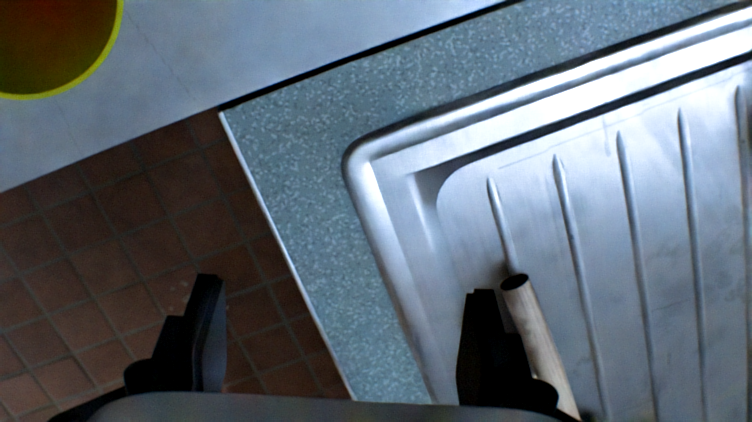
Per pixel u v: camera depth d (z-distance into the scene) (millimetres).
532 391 190
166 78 447
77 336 1590
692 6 482
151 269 1542
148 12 426
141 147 1412
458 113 487
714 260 598
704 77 514
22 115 441
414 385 599
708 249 591
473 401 205
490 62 478
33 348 1587
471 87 484
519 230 549
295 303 1644
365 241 526
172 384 182
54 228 1460
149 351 1641
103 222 1473
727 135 541
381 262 532
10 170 456
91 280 1530
